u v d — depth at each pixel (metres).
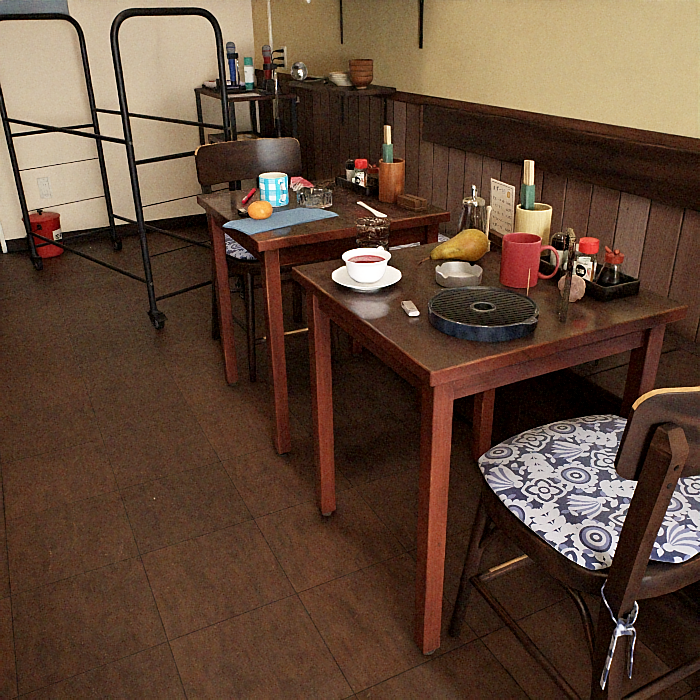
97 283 3.576
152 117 3.381
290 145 2.704
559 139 2.094
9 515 1.900
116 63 2.573
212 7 4.084
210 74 4.223
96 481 2.036
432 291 1.448
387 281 1.479
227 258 2.481
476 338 1.222
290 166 2.730
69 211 4.159
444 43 2.541
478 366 1.163
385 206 2.100
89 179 4.141
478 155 2.499
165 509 1.914
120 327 3.057
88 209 4.203
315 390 1.702
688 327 1.841
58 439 2.244
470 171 2.562
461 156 2.593
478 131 2.437
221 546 1.776
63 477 2.056
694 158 1.698
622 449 0.894
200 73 4.194
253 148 2.681
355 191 2.267
